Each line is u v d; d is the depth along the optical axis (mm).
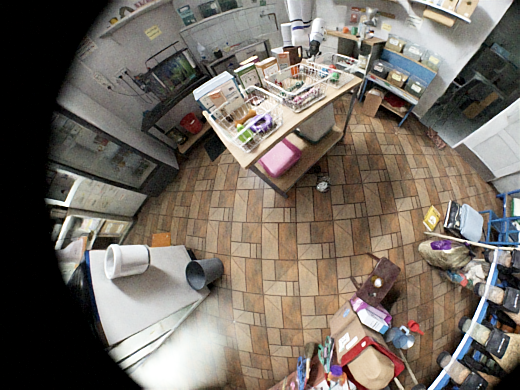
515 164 766
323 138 1274
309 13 706
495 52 905
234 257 970
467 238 814
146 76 520
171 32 541
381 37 1128
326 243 1050
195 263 755
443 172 1325
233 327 686
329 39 1236
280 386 410
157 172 996
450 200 1093
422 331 639
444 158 1413
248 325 713
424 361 475
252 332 686
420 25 745
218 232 1052
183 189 1218
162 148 1155
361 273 939
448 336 553
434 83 1132
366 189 1243
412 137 1532
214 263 840
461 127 1730
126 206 823
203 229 1052
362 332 488
